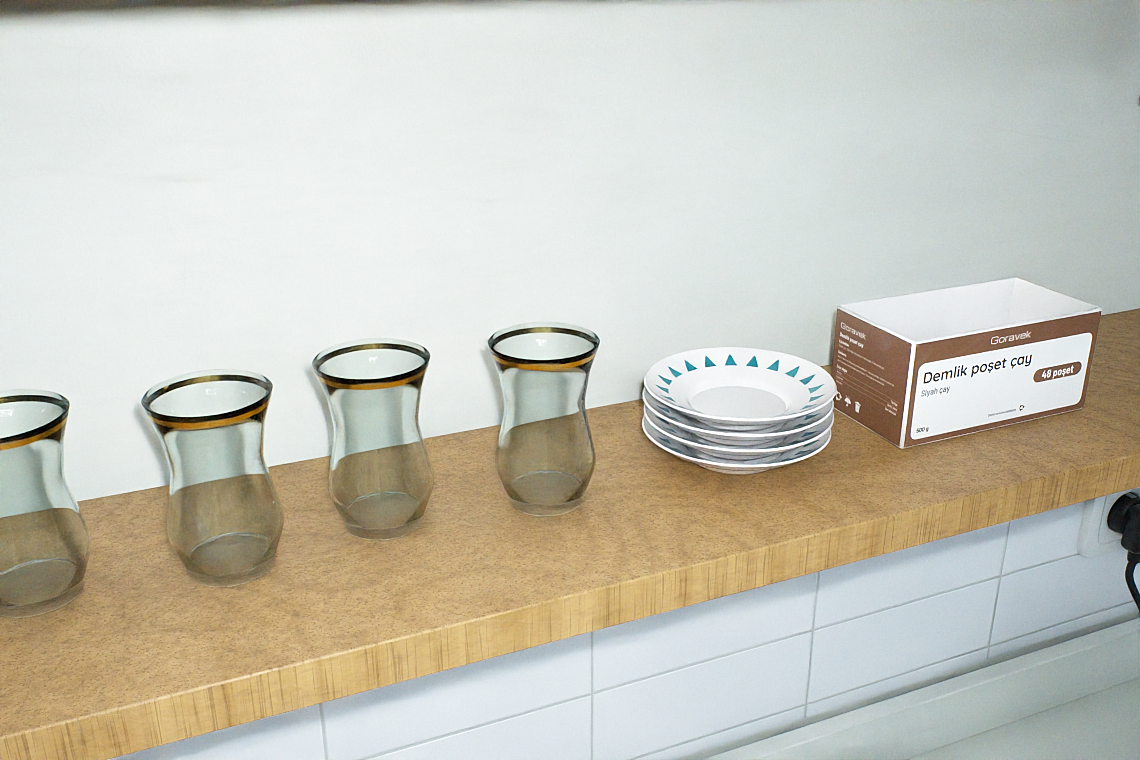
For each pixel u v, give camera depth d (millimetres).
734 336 776
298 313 643
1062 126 832
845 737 929
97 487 631
